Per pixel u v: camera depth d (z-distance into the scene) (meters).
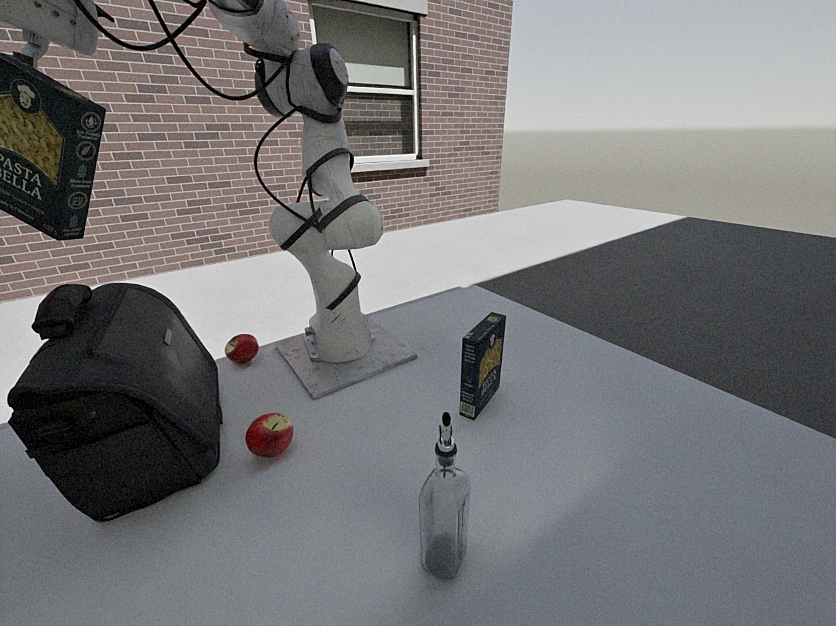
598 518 0.576
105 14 0.547
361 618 0.462
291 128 4.010
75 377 0.468
